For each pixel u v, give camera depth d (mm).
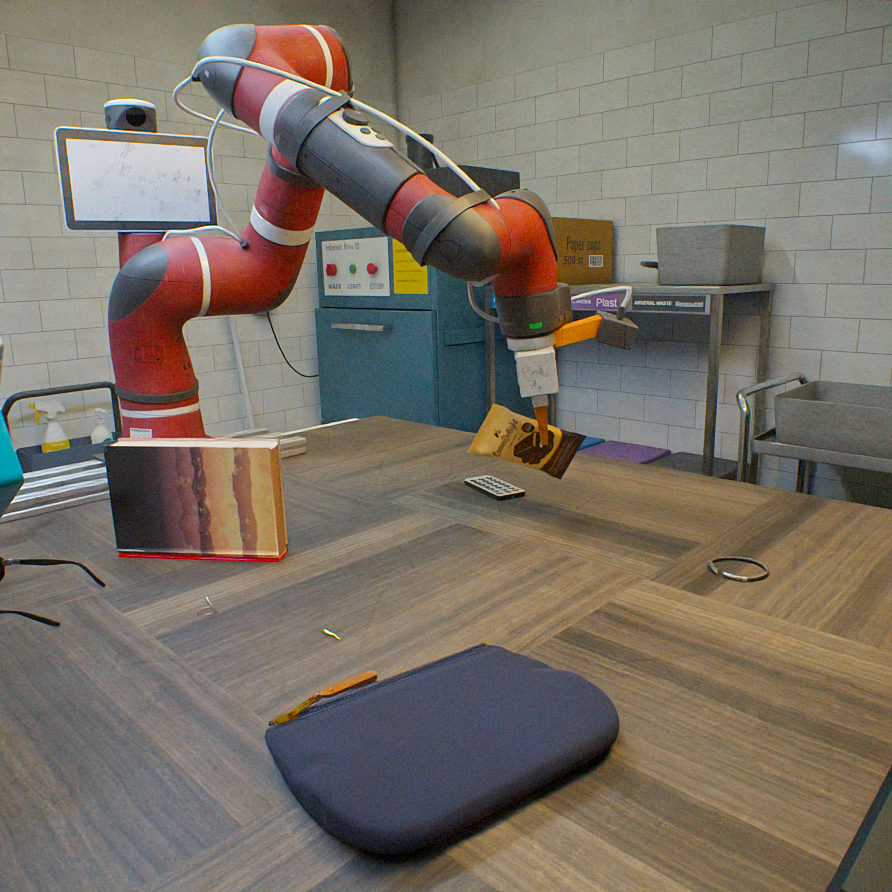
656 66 2386
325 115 834
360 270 2724
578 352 2811
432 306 2502
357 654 688
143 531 925
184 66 2525
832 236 2114
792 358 2259
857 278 2088
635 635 711
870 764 514
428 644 704
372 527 1031
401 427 1685
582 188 2666
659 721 574
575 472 1284
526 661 632
